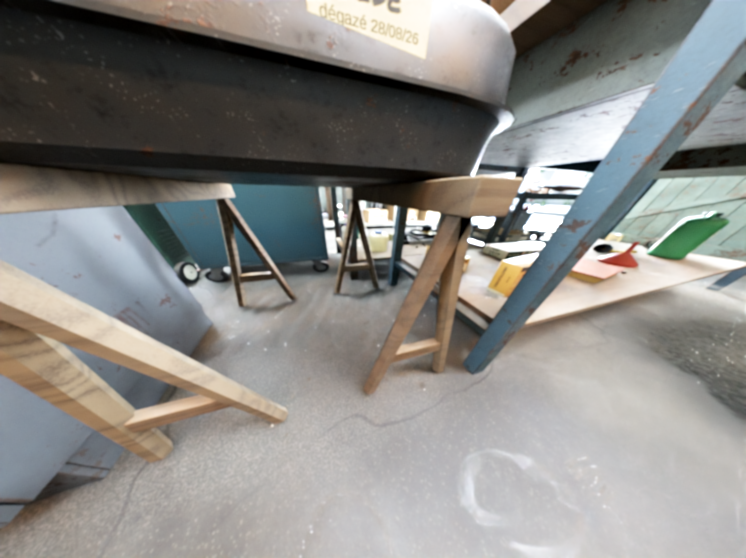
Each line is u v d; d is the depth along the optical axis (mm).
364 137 167
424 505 286
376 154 179
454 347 585
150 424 256
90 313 157
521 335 643
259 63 122
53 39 98
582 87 250
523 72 308
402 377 485
